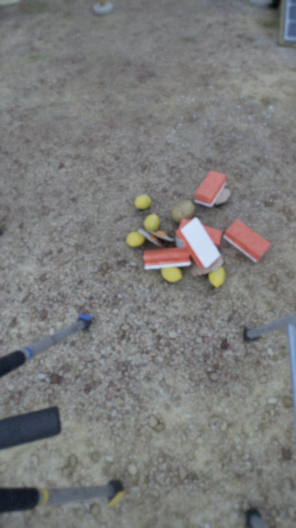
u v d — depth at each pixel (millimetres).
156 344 802
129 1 1920
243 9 1779
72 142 1207
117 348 802
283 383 733
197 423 703
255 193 1029
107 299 872
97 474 659
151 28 1684
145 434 697
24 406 740
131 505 625
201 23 1691
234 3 1832
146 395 741
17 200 1074
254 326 809
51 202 1058
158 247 945
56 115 1305
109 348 803
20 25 1843
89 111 1303
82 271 920
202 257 827
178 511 615
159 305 855
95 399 742
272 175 1065
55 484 652
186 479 645
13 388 762
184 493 632
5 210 1055
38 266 936
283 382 734
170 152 1145
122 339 814
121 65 1484
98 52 1570
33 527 609
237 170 1084
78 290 890
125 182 1083
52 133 1245
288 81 1354
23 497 350
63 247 965
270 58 1462
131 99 1329
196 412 715
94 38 1660
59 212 1034
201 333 809
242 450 667
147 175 1093
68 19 1828
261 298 847
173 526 601
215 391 736
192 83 1369
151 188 1062
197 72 1416
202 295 862
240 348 784
